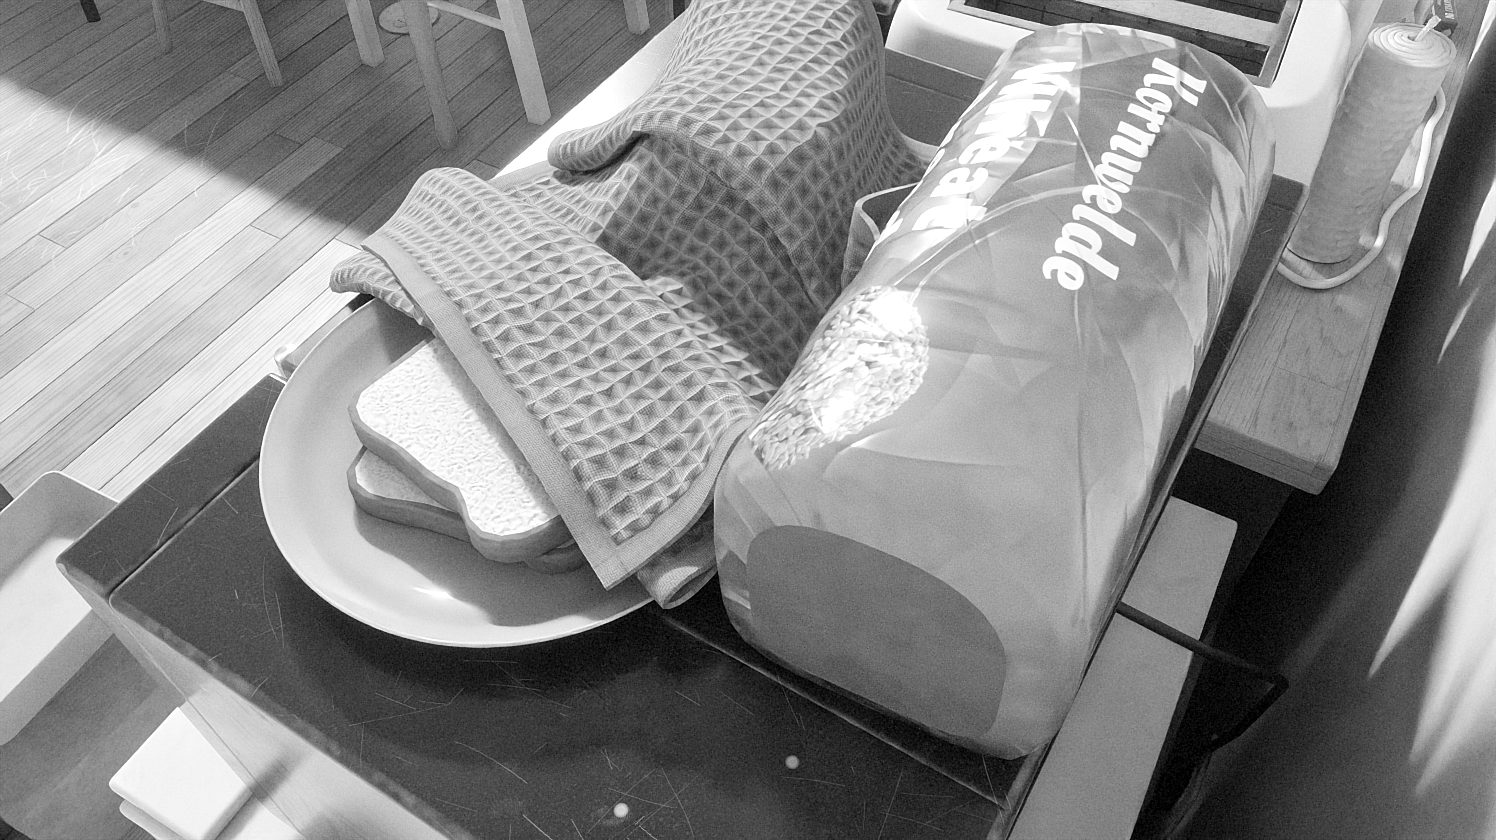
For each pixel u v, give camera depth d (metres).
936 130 0.582
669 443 0.407
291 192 2.272
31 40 2.619
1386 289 0.798
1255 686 0.978
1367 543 0.775
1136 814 0.629
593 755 0.379
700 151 0.459
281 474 0.430
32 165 2.337
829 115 0.475
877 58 0.543
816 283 0.465
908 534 0.299
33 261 2.158
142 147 2.368
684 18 0.598
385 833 0.432
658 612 0.412
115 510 0.445
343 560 0.411
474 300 0.450
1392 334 1.085
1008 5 0.706
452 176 0.544
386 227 0.560
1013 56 0.441
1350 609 0.737
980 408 0.313
